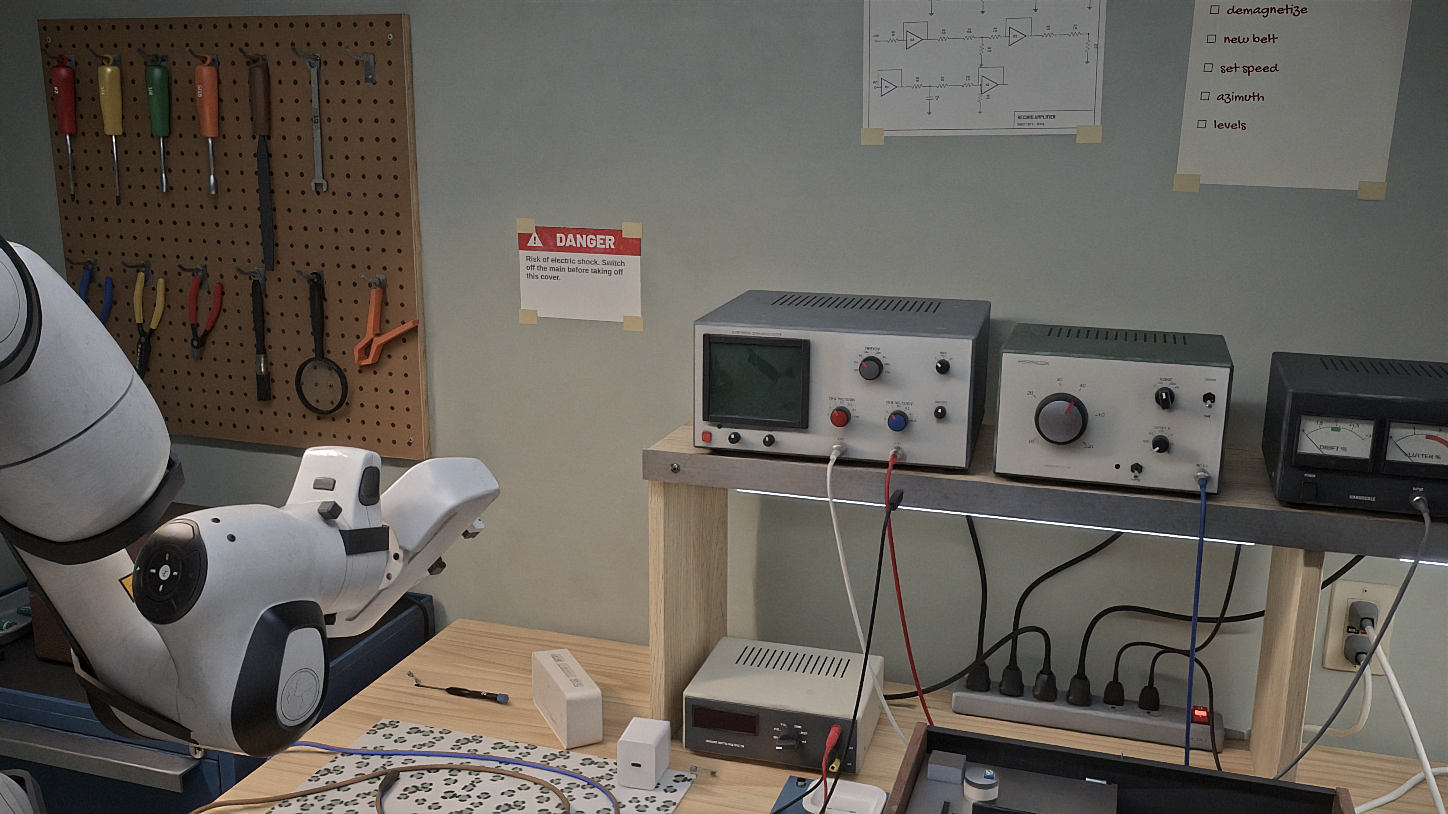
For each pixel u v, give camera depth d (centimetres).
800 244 159.9
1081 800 124.3
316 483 98.9
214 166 182.2
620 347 170.9
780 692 146.2
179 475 83.4
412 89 171.7
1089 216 148.2
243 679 86.8
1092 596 158.2
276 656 87.6
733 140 159.6
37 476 73.3
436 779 141.8
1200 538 116.9
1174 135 143.4
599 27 161.9
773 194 159.6
